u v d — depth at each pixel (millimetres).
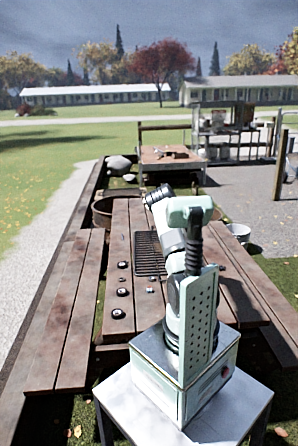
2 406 1387
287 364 1373
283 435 1469
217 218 4052
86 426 1545
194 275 572
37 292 2703
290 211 4415
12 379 1526
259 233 3730
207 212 560
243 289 1437
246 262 2256
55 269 2553
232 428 799
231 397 885
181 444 766
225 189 5600
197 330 633
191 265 559
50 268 3097
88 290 1983
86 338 1574
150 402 879
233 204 4787
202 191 5522
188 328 596
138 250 1838
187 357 631
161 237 873
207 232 2072
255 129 7472
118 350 1552
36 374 1367
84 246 2599
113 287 1490
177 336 776
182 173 6931
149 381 776
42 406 1663
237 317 1254
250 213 4389
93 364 1579
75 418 1592
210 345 695
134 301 1440
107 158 7560
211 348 704
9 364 1948
